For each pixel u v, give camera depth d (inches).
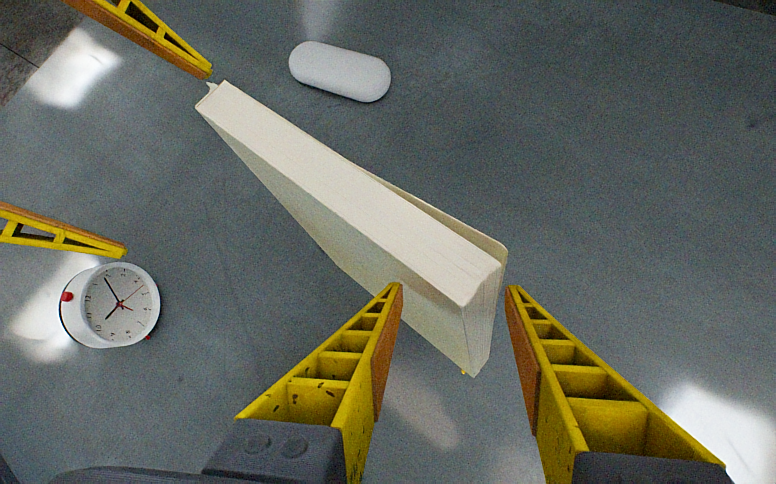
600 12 20.73
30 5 90.62
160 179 24.19
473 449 15.80
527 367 4.17
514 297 5.46
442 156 20.23
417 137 20.92
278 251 20.70
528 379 4.12
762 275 15.38
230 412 18.58
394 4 24.26
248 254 21.06
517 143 19.50
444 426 16.30
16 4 92.17
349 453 3.22
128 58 28.57
